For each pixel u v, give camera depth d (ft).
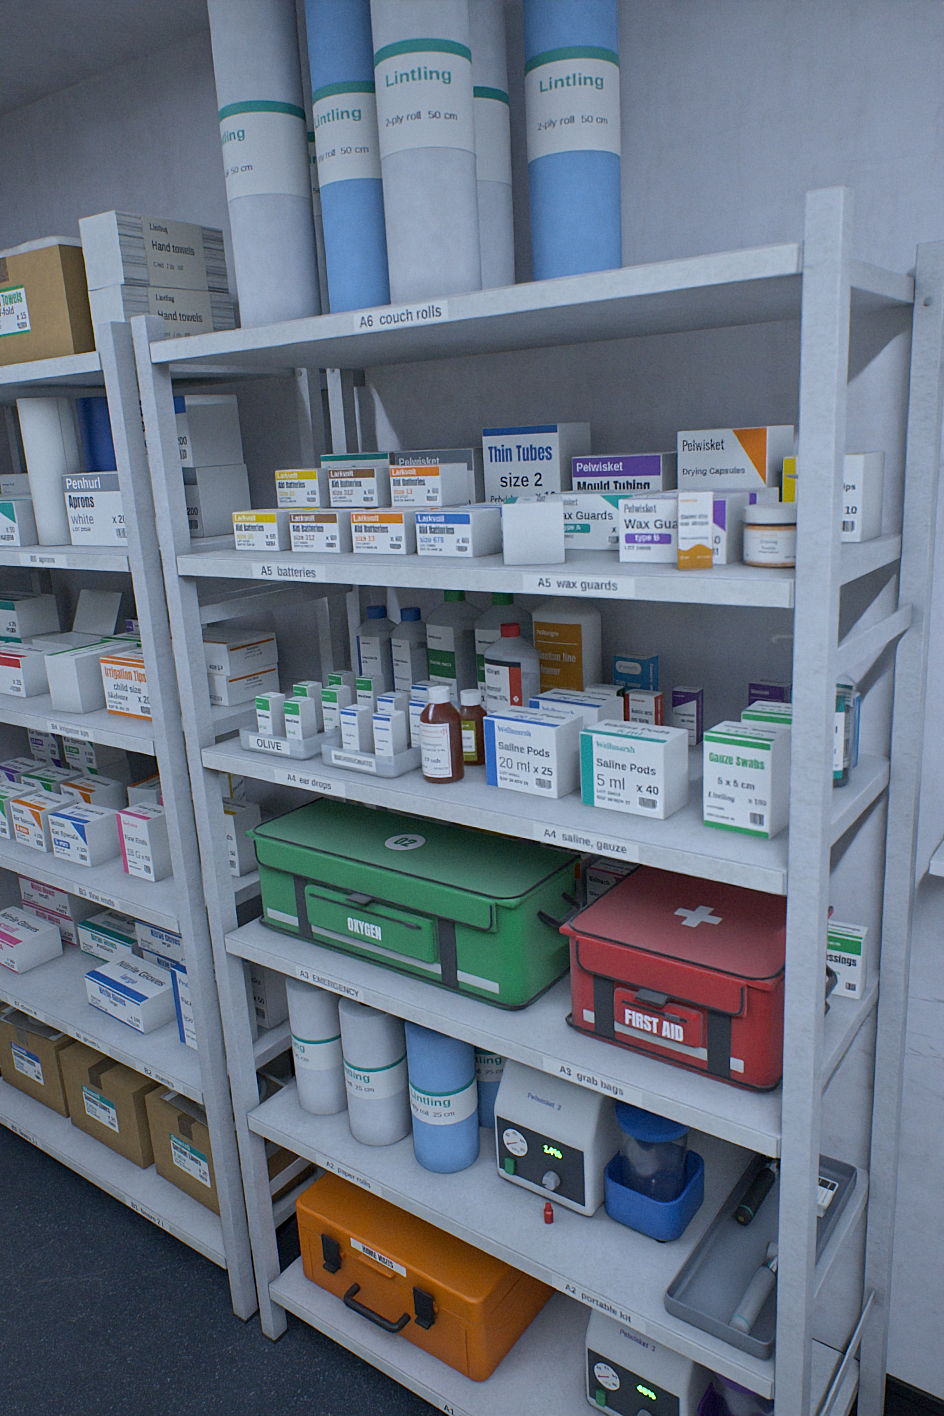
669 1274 4.772
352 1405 6.067
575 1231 5.059
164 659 5.607
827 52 4.366
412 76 4.089
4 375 5.773
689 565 3.725
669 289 3.388
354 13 4.423
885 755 4.922
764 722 4.195
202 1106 7.129
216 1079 6.244
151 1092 7.316
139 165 7.007
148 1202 7.162
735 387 4.935
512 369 5.644
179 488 5.236
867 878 5.120
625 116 4.944
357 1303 5.954
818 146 4.472
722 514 3.766
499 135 4.742
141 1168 7.507
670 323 4.452
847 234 3.089
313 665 7.146
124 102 6.950
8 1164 8.313
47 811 7.121
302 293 4.928
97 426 6.406
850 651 3.763
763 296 3.667
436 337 4.501
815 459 3.241
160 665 5.590
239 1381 6.264
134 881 6.597
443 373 5.922
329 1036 5.921
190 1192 7.175
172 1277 7.083
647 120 4.886
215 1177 6.470
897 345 4.471
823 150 4.464
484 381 5.770
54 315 5.771
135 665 6.100
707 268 3.298
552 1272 4.833
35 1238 7.507
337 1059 5.976
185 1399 6.165
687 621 5.374
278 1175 6.459
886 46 4.232
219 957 5.868
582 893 5.608
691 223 4.876
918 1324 5.538
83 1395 6.228
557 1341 5.890
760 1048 4.122
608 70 4.294
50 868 6.882
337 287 4.754
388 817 5.820
